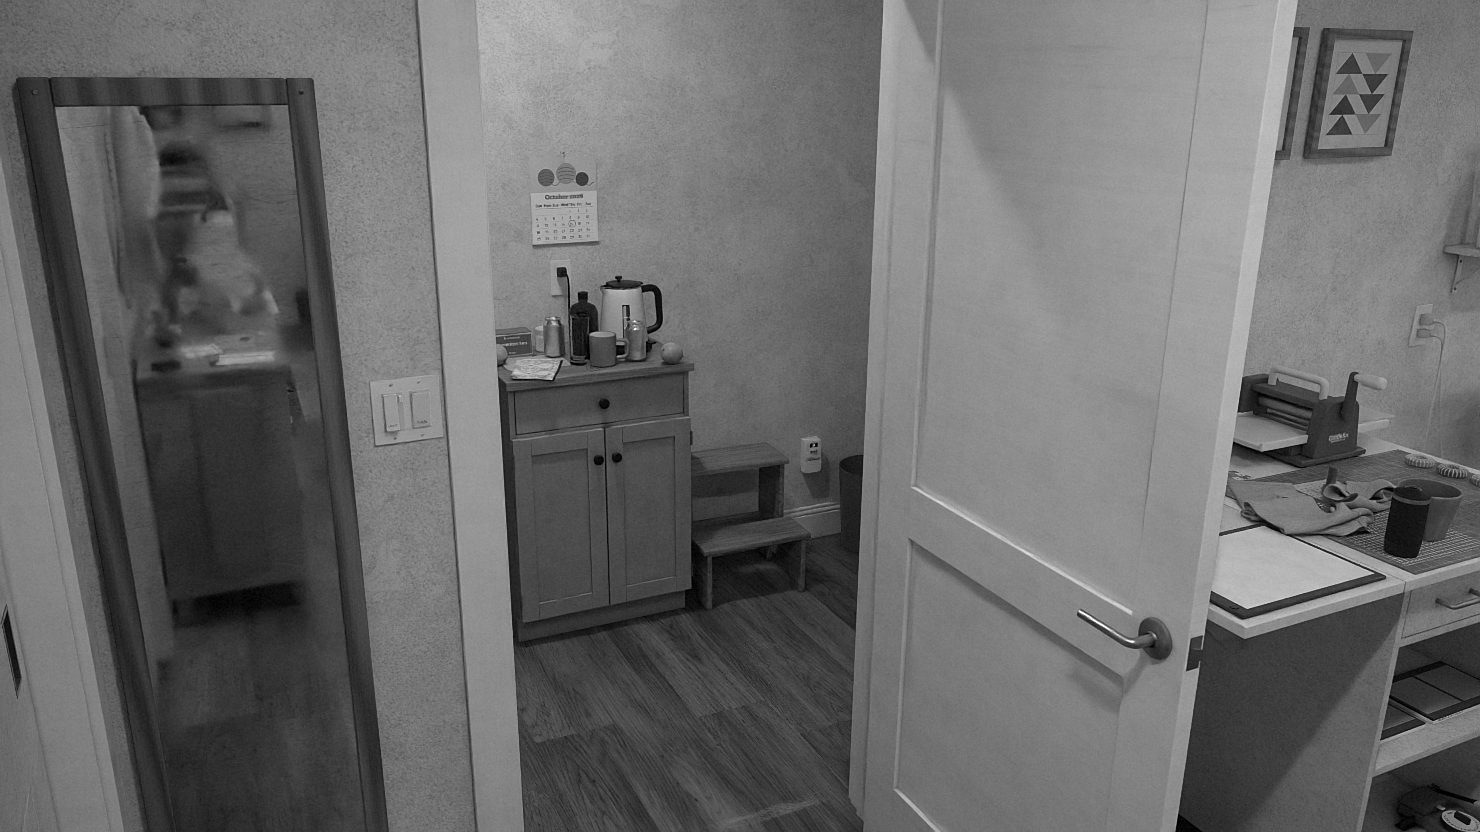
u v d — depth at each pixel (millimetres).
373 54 1774
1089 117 1762
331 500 1915
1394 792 2707
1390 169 2902
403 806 2158
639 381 3495
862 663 2697
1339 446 2589
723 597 3921
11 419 1570
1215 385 1590
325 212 1784
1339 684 2213
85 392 1705
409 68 1802
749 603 3880
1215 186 1548
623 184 3700
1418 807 2576
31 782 1594
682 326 3935
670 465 3611
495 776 2207
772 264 4024
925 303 2221
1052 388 1917
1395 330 3092
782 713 3226
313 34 1729
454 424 1976
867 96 4007
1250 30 1468
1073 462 1893
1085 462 1866
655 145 3711
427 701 2120
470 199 1882
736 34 3729
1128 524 1794
